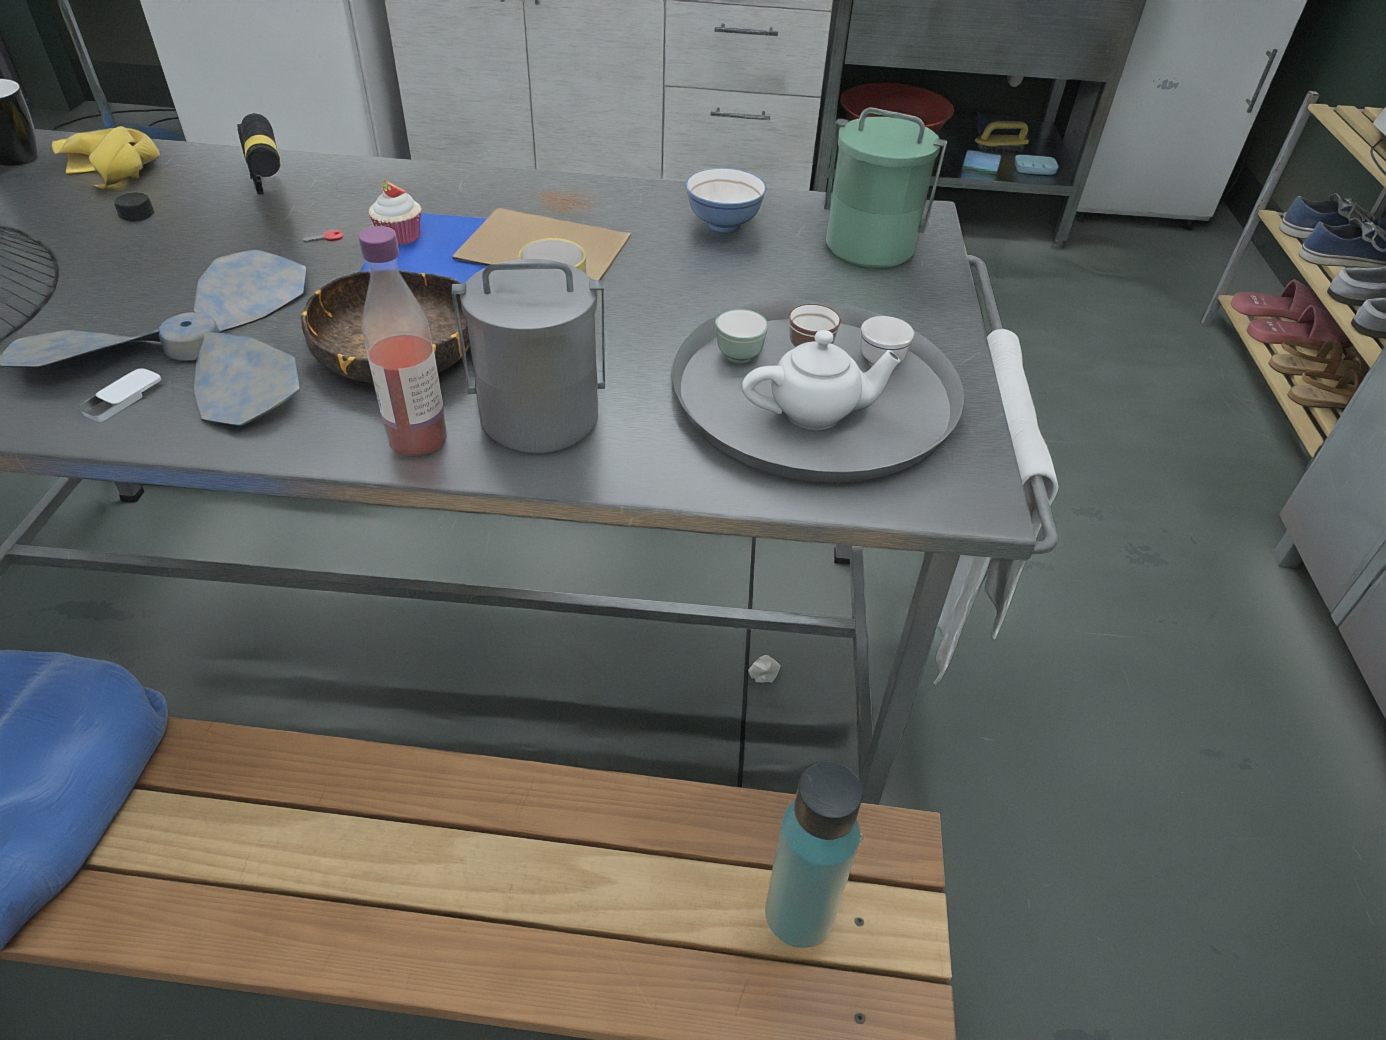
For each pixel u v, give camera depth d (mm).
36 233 1306
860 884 1008
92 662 1064
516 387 957
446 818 1042
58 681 1046
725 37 2623
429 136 2876
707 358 1157
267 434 1026
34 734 1027
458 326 961
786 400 1034
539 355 932
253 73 2691
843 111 3168
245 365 1072
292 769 1077
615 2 2586
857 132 1275
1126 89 2795
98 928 944
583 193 1465
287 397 1037
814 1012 916
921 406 1106
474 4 2618
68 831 971
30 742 1022
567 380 966
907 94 3046
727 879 1006
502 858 1012
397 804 1051
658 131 2811
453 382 1107
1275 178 2389
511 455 1018
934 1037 904
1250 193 3094
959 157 2942
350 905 970
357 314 1173
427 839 1024
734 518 969
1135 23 2524
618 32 2636
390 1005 910
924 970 948
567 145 2860
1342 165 2625
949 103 2953
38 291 1204
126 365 1102
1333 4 2737
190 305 1197
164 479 995
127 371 1094
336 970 925
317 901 972
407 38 2692
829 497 992
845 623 1626
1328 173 2685
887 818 1064
